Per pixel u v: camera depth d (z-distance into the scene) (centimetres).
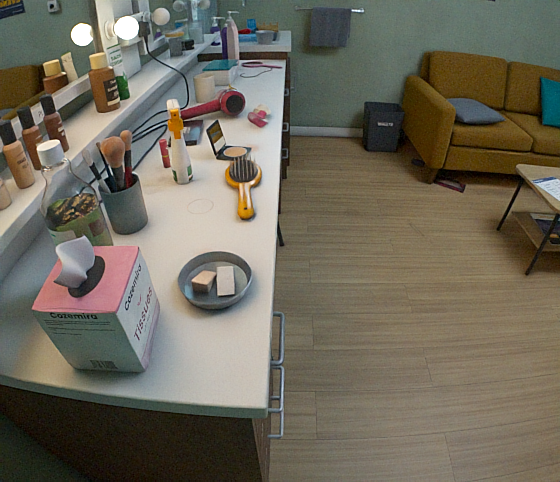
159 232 66.5
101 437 52.3
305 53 251.9
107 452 58.0
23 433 58.4
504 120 209.5
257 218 69.7
